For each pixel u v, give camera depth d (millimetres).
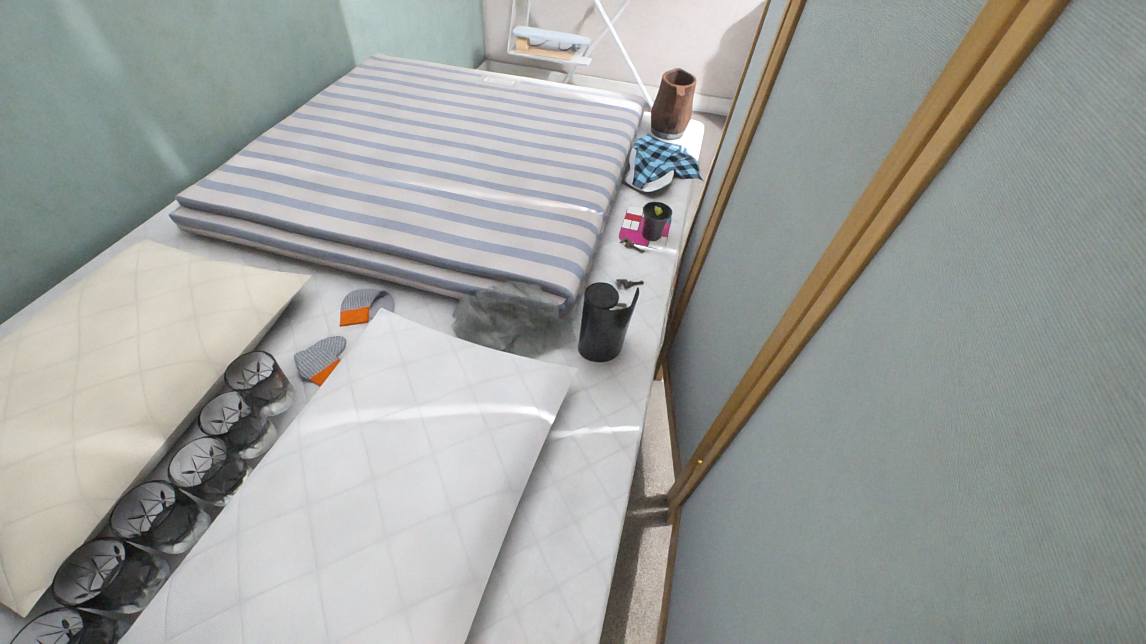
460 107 1437
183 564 612
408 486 661
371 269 1032
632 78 2764
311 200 1119
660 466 1362
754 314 820
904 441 371
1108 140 263
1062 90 305
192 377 803
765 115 830
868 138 540
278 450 700
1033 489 253
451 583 597
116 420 724
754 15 2360
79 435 700
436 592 586
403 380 772
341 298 1042
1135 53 261
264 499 646
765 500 625
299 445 699
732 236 952
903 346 406
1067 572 225
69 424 708
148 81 1163
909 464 358
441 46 2417
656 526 1254
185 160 1301
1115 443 219
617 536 738
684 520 1077
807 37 698
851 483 430
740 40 2458
